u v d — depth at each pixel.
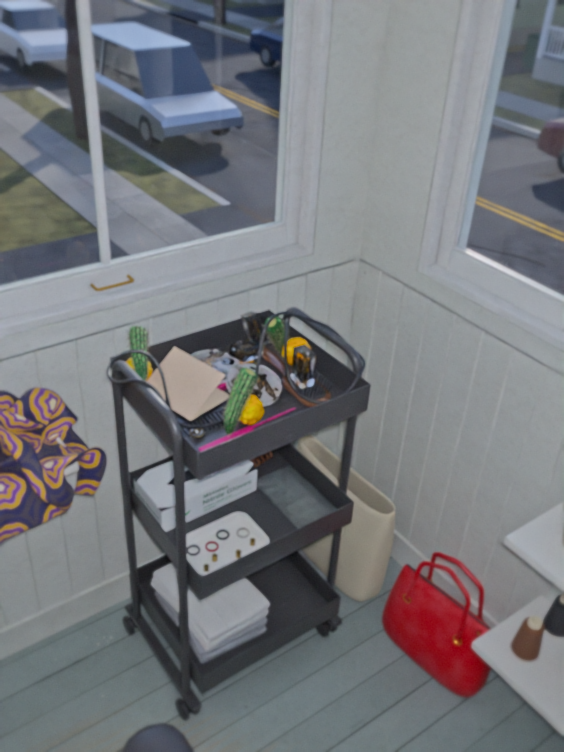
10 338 1.415
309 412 1.355
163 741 0.769
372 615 1.955
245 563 1.467
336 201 1.735
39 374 1.487
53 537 1.720
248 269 1.684
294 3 1.477
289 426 1.340
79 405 1.581
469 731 1.701
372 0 1.524
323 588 1.819
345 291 1.898
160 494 1.576
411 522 2.019
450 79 1.489
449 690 1.776
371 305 1.887
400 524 2.063
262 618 1.721
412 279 1.742
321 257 1.795
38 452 1.399
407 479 1.977
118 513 1.806
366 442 2.081
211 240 1.635
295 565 1.906
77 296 1.502
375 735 1.683
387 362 1.902
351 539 1.892
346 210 1.768
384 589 2.028
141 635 1.873
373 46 1.582
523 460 1.618
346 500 1.614
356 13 1.516
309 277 1.798
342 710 1.730
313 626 1.756
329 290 1.862
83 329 1.500
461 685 1.740
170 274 1.609
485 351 1.616
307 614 1.790
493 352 1.598
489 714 1.738
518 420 1.596
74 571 1.814
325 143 1.633
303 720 1.705
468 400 1.703
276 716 1.710
